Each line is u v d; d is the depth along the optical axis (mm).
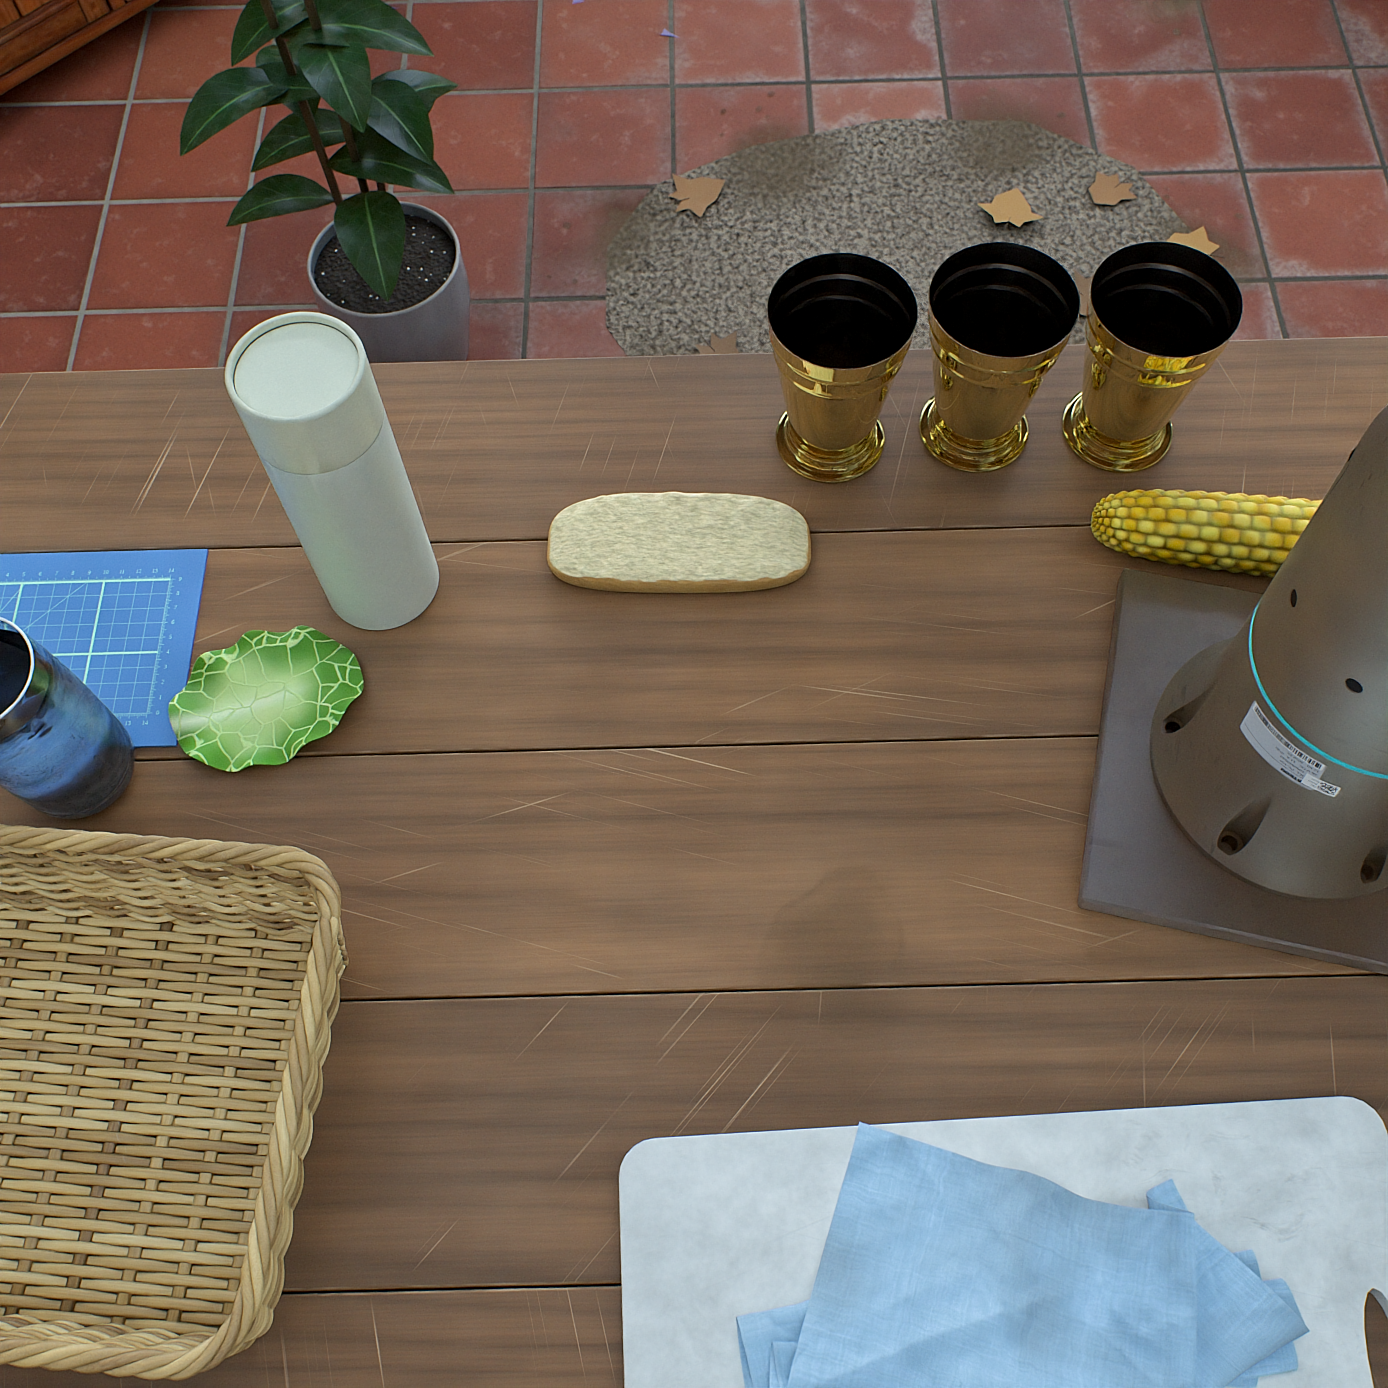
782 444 925
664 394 949
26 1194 722
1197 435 928
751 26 2204
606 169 2073
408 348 1789
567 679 855
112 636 870
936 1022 759
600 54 2181
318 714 835
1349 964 765
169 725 842
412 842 809
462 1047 757
